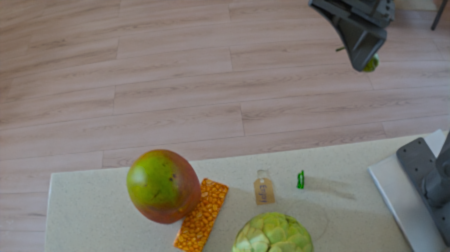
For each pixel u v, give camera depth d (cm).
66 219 52.5
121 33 201.1
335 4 35.5
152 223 51.7
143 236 50.7
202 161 56.9
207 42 191.7
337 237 48.7
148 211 43.3
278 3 207.6
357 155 55.6
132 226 51.6
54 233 51.3
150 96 173.8
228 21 200.3
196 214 50.7
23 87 184.7
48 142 163.2
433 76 171.9
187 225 49.9
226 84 174.9
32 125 169.5
